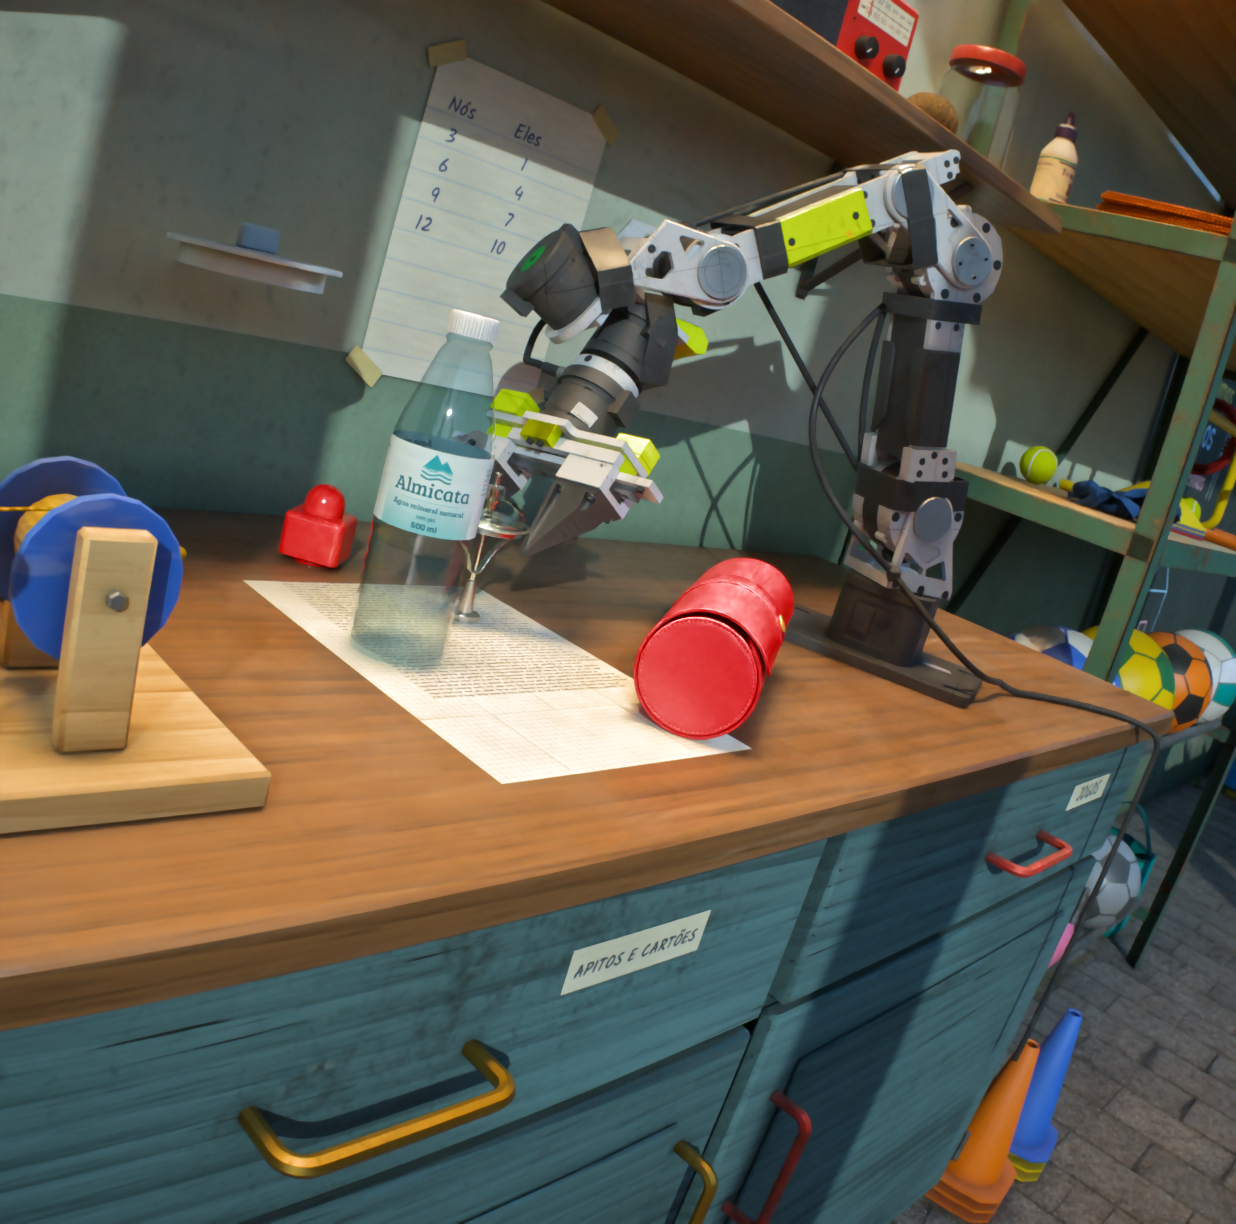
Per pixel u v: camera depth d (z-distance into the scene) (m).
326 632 0.687
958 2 1.325
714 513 1.361
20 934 0.327
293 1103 0.439
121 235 0.764
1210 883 3.002
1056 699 1.055
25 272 0.726
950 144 1.048
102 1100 0.368
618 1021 0.593
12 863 0.362
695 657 0.667
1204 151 1.898
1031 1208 1.462
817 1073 0.831
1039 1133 1.538
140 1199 0.398
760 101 1.079
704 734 0.675
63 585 0.403
